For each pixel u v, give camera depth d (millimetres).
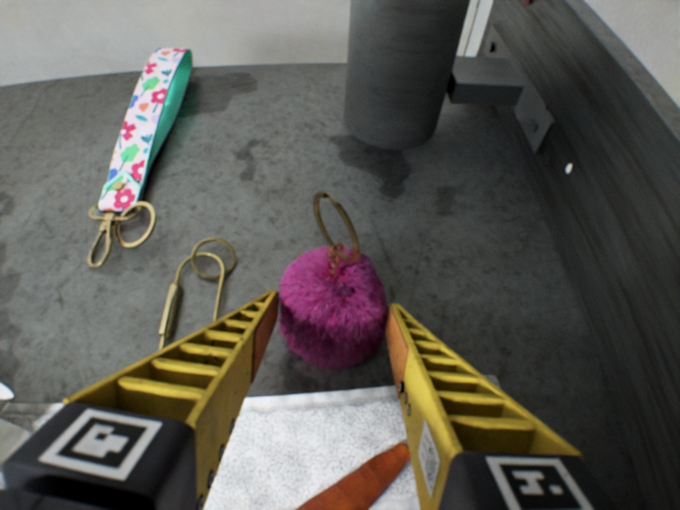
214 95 353
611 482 193
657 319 186
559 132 264
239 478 188
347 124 332
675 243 173
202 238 268
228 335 141
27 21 376
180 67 360
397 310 196
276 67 381
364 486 174
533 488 77
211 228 273
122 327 231
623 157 206
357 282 182
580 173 245
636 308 201
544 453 98
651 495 181
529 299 254
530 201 300
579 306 252
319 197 152
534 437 102
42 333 225
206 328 143
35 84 362
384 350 232
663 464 176
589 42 223
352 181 302
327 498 170
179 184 294
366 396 213
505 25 326
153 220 258
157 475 70
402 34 242
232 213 281
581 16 229
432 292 254
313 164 310
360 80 285
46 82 364
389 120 299
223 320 154
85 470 67
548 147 279
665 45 187
